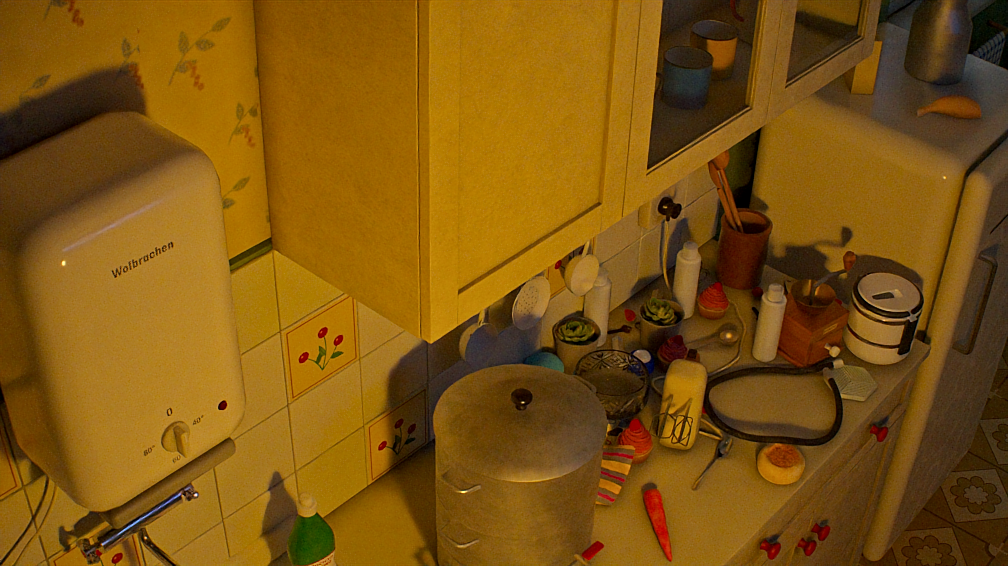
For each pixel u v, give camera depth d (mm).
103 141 1373
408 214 1554
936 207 2527
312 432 2048
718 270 2749
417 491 2235
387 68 1461
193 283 1409
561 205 1761
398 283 1632
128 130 1393
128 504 1502
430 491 2236
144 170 1332
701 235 2841
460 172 1553
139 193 1314
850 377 2501
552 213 1752
